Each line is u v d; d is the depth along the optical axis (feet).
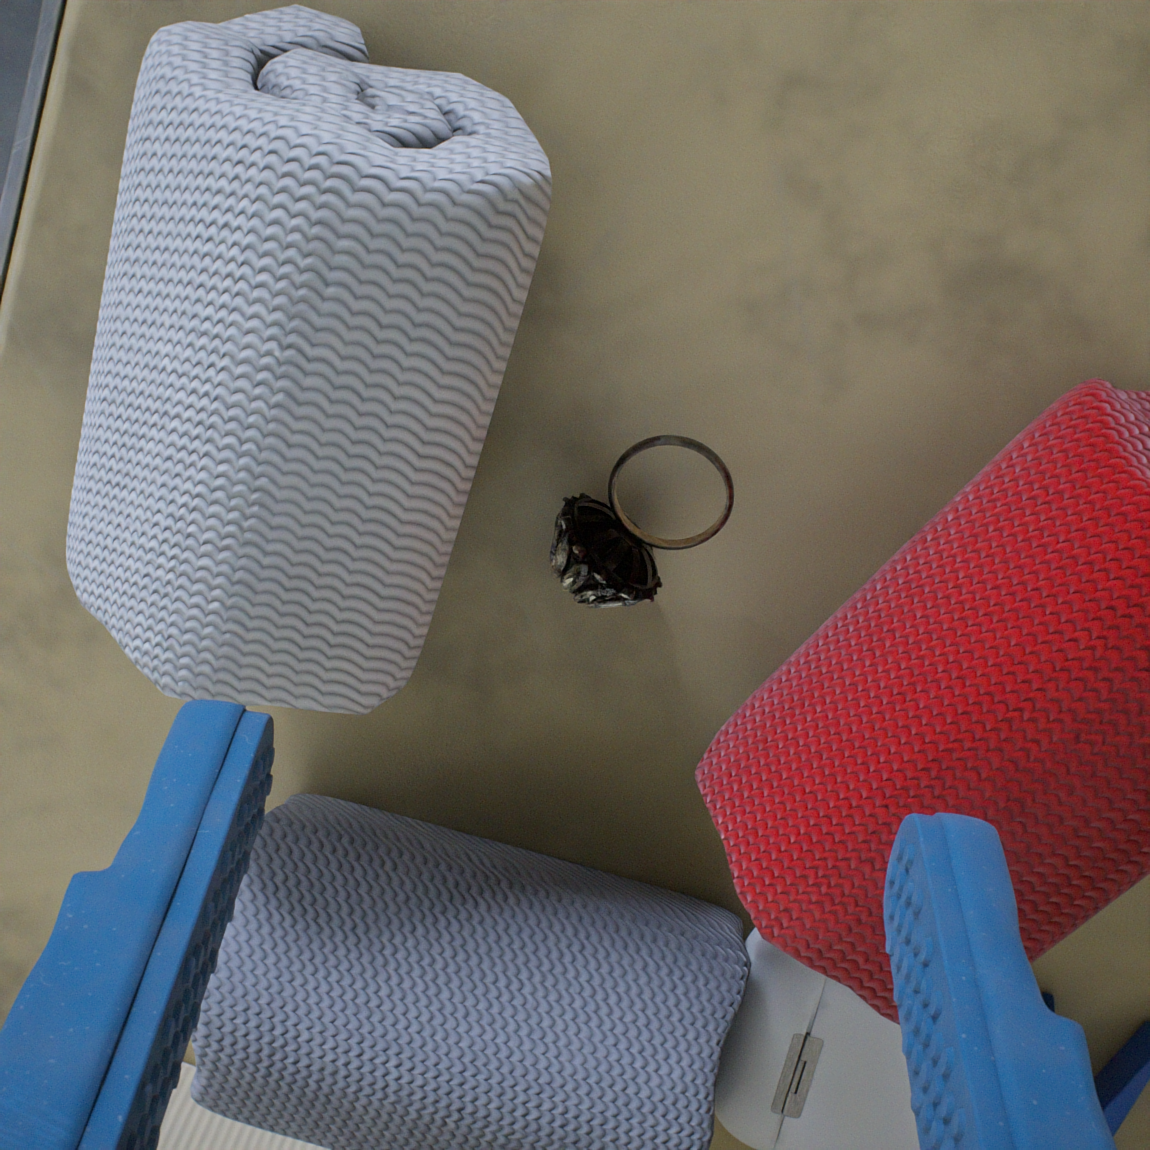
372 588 0.780
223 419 0.720
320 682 0.804
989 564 0.751
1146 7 0.749
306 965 0.903
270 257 0.681
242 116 0.669
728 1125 1.032
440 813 1.036
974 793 0.751
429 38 0.811
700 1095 0.893
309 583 0.768
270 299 0.690
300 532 0.752
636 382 0.877
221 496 0.739
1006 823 0.755
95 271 0.901
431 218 0.682
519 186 0.693
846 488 0.885
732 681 0.954
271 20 0.770
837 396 0.862
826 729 0.802
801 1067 0.989
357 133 0.679
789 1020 0.973
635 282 0.851
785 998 0.968
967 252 0.815
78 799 1.081
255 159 0.666
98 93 0.853
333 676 0.803
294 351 0.701
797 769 0.810
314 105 0.683
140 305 0.737
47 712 1.051
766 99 0.797
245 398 0.714
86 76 0.850
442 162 0.687
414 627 0.817
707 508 0.905
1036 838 0.758
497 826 1.033
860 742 0.783
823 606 0.921
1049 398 0.843
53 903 1.129
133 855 0.599
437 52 0.813
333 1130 0.936
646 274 0.848
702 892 1.030
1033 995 0.609
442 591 0.959
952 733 0.750
